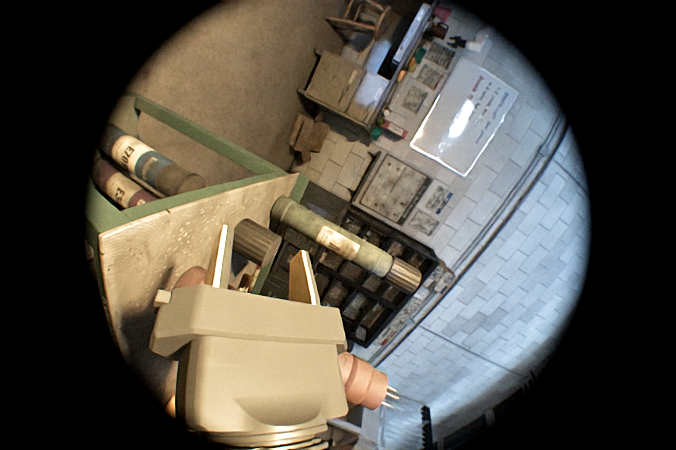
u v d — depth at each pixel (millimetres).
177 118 531
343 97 1817
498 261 2673
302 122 2216
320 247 2397
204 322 93
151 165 456
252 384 90
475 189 2468
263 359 101
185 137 1090
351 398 272
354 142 2579
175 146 1059
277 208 495
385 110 2193
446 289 2946
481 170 2388
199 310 94
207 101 1094
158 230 207
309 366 114
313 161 2750
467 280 2841
